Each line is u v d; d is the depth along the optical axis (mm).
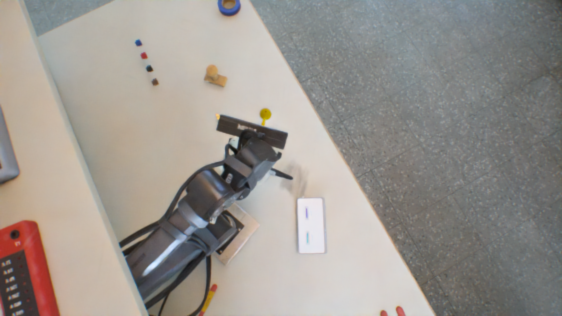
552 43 1929
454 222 1708
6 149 480
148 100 967
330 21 1976
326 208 892
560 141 1795
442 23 1965
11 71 531
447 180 1757
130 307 449
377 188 1752
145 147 936
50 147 501
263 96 965
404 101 1858
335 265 859
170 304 843
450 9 1986
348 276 852
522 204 1723
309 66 1913
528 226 1697
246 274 857
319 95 1872
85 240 470
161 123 951
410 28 1960
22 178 491
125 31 1019
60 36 1019
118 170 922
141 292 602
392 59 1916
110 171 922
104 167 924
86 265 462
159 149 934
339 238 874
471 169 1768
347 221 883
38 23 2005
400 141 1807
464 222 1707
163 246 505
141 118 955
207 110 958
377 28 1962
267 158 549
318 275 854
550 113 1832
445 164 1776
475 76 1887
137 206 899
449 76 1889
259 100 962
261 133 569
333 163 918
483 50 1923
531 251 1669
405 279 849
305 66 1913
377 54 1924
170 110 959
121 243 502
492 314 1606
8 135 499
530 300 1617
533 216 1708
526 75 1885
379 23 1969
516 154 1783
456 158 1782
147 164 925
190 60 994
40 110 515
